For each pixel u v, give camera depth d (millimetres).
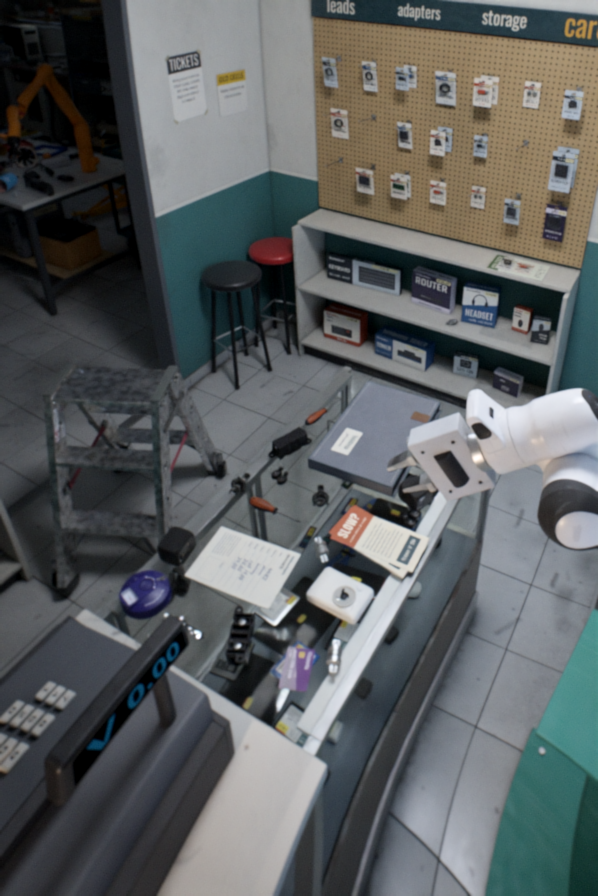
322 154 3263
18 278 4222
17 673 983
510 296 3144
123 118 2582
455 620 1960
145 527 2137
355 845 1429
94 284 4216
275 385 3352
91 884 796
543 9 2493
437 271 3277
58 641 1013
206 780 922
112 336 3674
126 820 812
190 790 887
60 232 4009
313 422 1725
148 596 1190
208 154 3021
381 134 3058
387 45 2852
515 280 3092
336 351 3483
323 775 976
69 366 2178
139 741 858
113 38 2424
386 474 1540
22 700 941
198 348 3300
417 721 1762
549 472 867
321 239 3491
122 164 4113
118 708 745
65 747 708
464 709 1906
